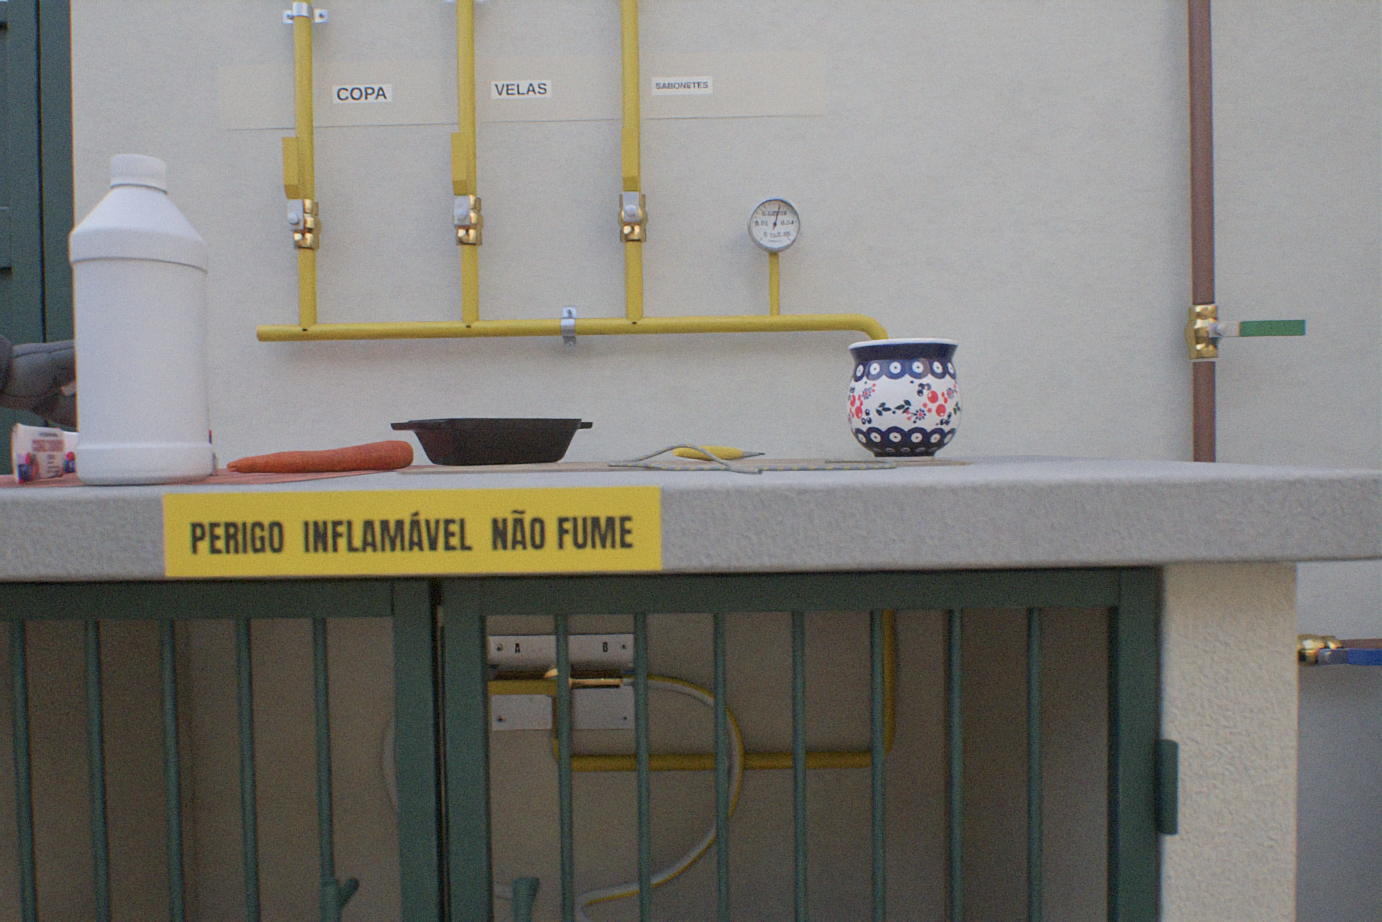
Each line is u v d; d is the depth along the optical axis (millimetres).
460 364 1166
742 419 1163
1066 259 1154
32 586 612
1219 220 1150
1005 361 1157
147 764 1079
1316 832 1165
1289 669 603
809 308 1159
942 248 1155
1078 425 1158
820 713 1170
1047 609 809
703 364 1162
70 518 560
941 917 1174
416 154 1161
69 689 946
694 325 1121
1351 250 1149
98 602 612
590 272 1161
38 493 563
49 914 907
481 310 1164
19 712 621
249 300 1168
